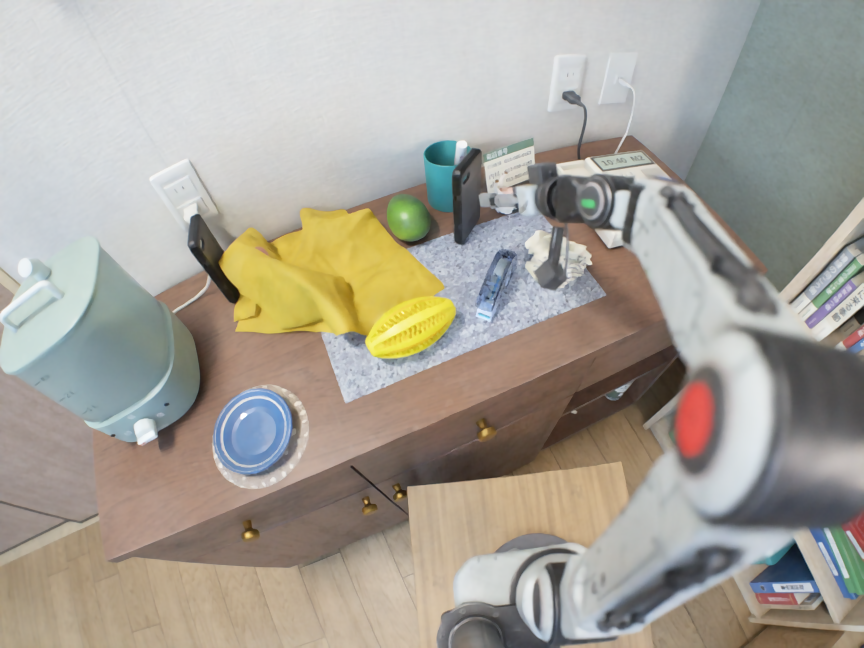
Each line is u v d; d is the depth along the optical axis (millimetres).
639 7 524
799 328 127
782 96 641
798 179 718
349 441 515
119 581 1107
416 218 602
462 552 632
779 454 89
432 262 635
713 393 112
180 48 341
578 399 970
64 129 328
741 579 1056
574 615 264
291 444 511
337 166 621
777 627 919
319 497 614
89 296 326
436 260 637
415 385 547
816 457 87
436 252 644
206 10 318
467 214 606
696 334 163
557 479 680
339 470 524
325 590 1141
